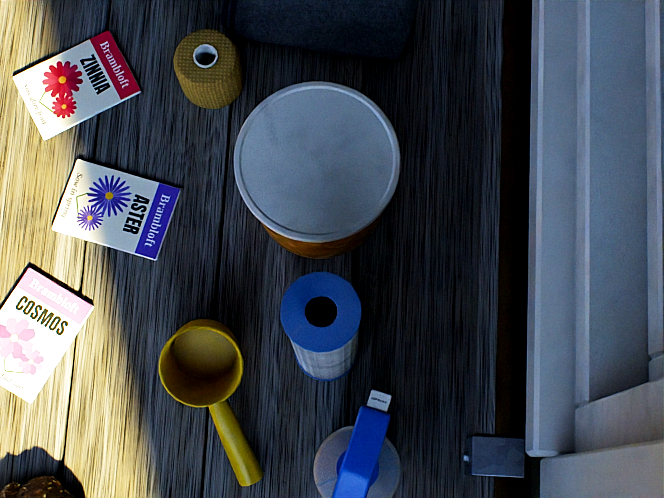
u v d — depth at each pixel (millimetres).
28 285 1116
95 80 1163
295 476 1078
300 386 1097
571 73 995
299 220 1001
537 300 953
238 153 1013
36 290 1115
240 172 1010
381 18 1166
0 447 1087
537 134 987
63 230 1128
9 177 1147
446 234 1128
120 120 1159
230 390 1041
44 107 1157
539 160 980
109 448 1086
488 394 1023
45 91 1161
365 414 837
